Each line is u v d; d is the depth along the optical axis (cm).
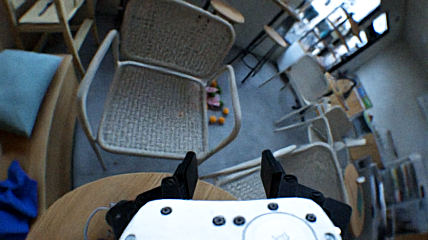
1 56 21.0
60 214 14.7
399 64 215.8
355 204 75.5
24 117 26.9
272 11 167.4
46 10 40.9
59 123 48.5
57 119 46.3
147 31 56.3
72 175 62.8
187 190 11.0
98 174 73.0
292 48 227.8
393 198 202.2
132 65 67.6
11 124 23.0
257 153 147.7
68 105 58.4
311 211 5.7
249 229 5.2
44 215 12.7
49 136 37.6
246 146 144.0
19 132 25.6
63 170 49.4
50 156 38.6
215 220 5.7
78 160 68.9
